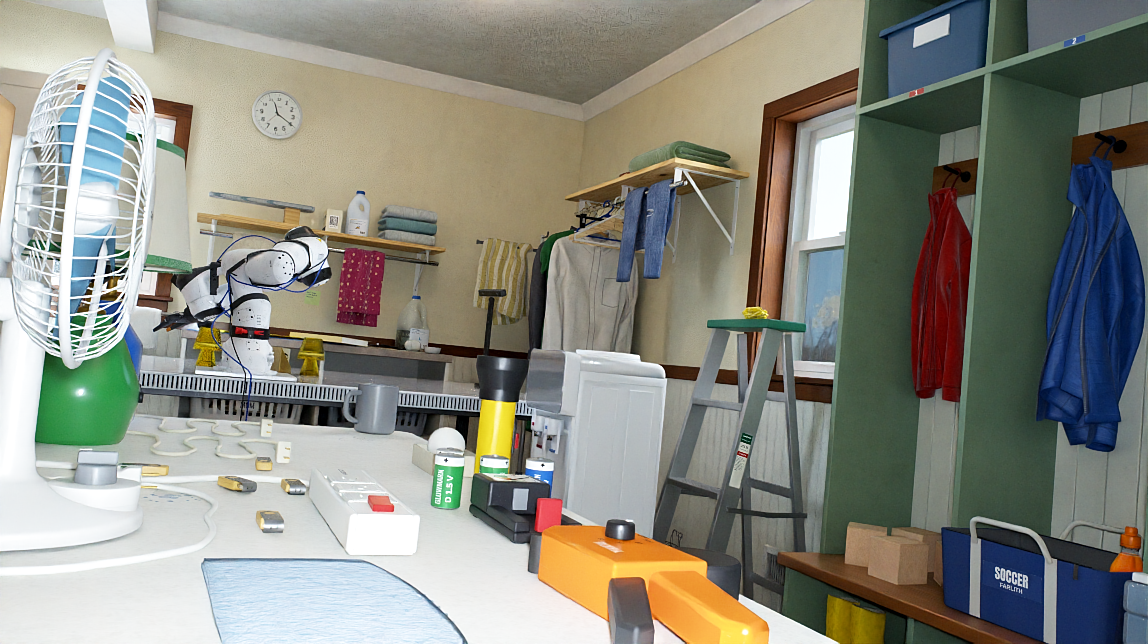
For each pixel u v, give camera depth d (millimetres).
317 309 4689
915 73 2394
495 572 724
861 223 2524
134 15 3877
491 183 5070
